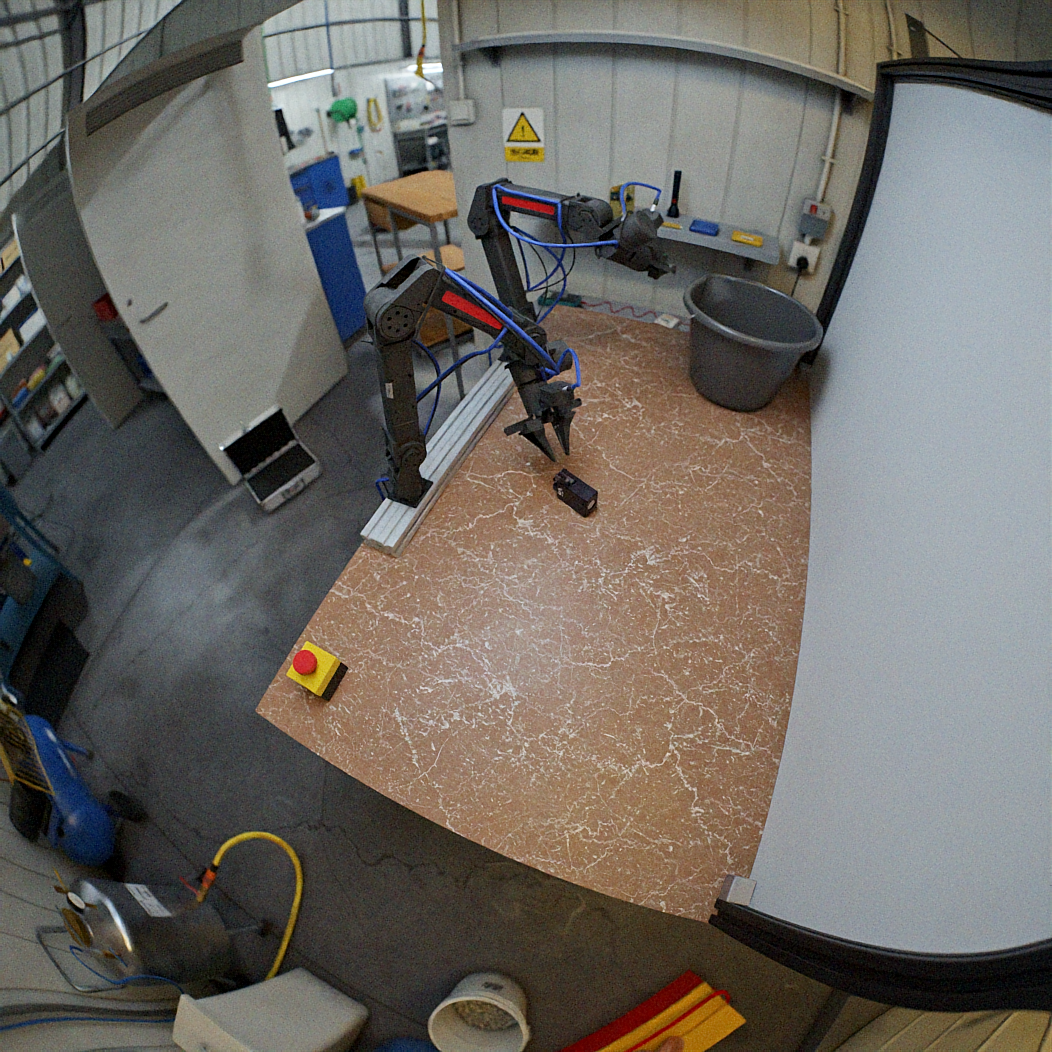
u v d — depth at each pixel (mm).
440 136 6294
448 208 1538
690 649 717
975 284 324
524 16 765
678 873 521
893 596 450
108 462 2254
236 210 1381
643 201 1220
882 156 588
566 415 817
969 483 338
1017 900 88
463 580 803
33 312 1834
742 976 876
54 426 2502
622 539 843
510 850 551
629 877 523
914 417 486
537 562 820
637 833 559
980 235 289
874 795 338
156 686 1425
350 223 4547
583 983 917
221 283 1508
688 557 817
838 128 751
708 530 850
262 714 659
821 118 752
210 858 1072
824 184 908
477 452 982
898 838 268
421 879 1110
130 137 684
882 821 304
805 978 824
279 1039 458
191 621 1600
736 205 1107
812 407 1044
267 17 692
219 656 1515
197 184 1135
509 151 1213
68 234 1360
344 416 2282
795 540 831
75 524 1953
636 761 619
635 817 572
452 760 627
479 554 833
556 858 543
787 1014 747
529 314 1011
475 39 829
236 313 1654
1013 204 191
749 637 723
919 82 280
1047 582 198
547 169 1235
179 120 839
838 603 607
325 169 4306
